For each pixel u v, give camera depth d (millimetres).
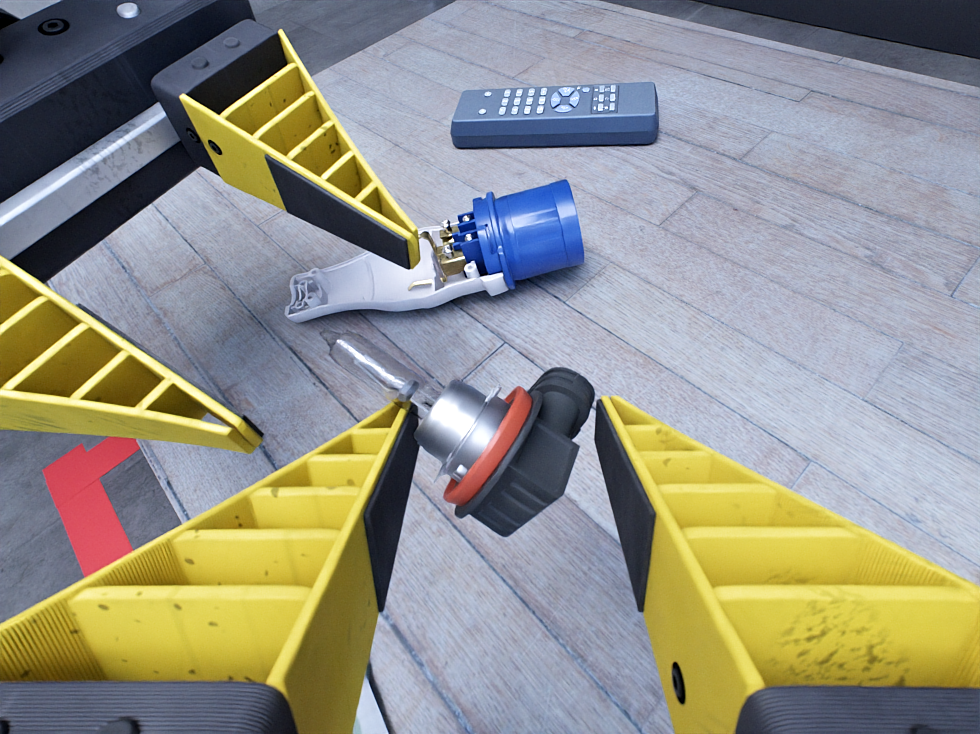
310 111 146
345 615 69
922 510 194
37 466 261
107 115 139
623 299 273
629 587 191
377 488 85
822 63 381
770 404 227
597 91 358
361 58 491
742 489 81
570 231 245
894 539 190
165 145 151
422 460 233
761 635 61
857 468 206
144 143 146
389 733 175
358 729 170
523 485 97
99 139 140
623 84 359
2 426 115
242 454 248
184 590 63
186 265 339
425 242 296
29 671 60
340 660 67
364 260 290
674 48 424
